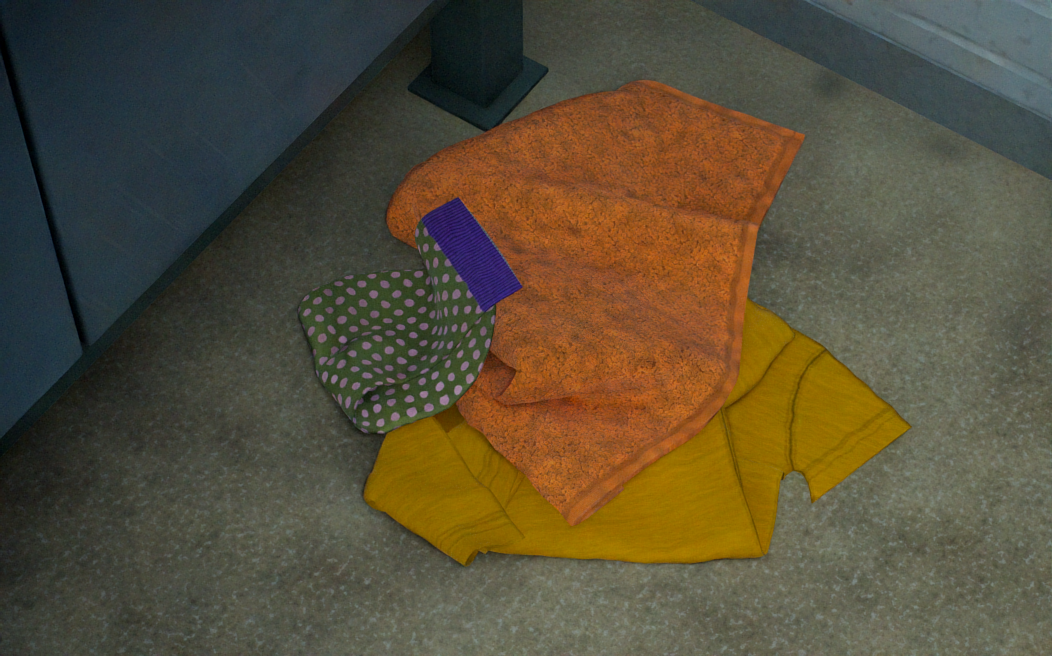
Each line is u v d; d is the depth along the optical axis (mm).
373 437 1216
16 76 904
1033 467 1224
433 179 1269
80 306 1025
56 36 912
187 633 1144
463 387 1203
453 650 1146
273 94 1085
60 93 933
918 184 1333
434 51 1330
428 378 1219
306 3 1071
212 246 1284
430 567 1173
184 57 1002
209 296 1264
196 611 1152
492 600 1163
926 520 1202
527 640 1151
